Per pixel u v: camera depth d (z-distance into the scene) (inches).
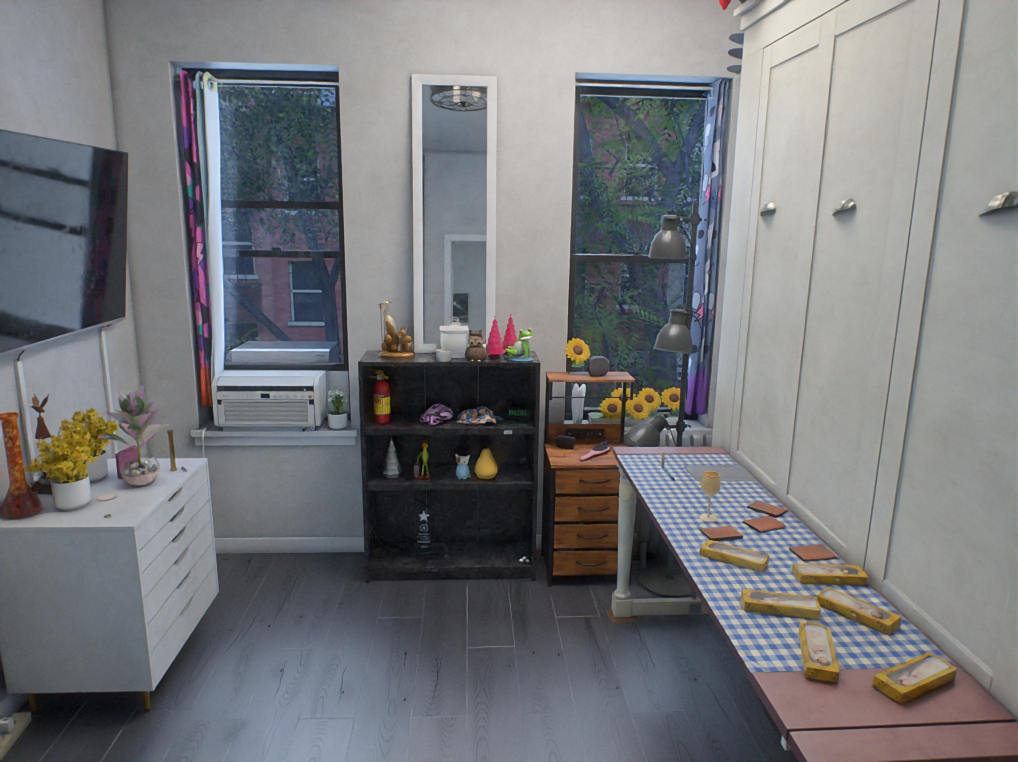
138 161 125.43
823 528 84.31
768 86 99.96
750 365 107.15
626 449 116.21
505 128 128.25
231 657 109.15
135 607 91.64
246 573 134.80
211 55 122.39
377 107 126.05
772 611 67.96
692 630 118.63
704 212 134.60
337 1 121.80
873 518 73.83
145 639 92.73
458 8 123.30
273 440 137.79
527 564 134.14
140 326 131.83
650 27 126.01
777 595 70.31
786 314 94.97
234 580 132.14
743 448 109.81
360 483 141.42
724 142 133.83
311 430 137.15
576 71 126.87
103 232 112.30
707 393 142.90
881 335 72.48
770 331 100.03
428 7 122.95
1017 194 54.30
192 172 127.83
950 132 62.26
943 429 63.30
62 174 99.05
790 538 84.45
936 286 64.28
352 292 132.98
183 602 104.76
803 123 90.03
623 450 115.69
